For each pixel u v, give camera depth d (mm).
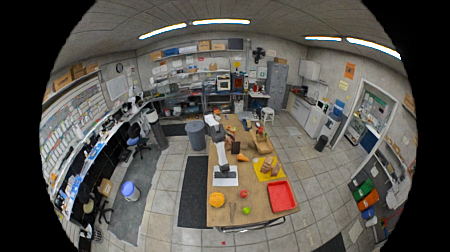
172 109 3796
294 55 2802
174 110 3518
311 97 3118
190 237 1132
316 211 1291
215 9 1006
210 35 2410
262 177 984
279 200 792
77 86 617
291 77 3321
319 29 958
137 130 1973
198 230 1233
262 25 1692
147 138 2812
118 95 1999
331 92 2198
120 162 2047
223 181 952
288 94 3740
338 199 1325
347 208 1100
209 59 2891
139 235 952
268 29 1918
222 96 3695
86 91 898
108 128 1646
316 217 1207
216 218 703
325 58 2012
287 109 4100
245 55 2877
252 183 942
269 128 3168
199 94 2960
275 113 3775
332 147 2366
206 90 3070
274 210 692
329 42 1309
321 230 997
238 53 2831
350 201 1180
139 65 2567
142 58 2447
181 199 1603
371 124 2836
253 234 1192
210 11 1066
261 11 998
